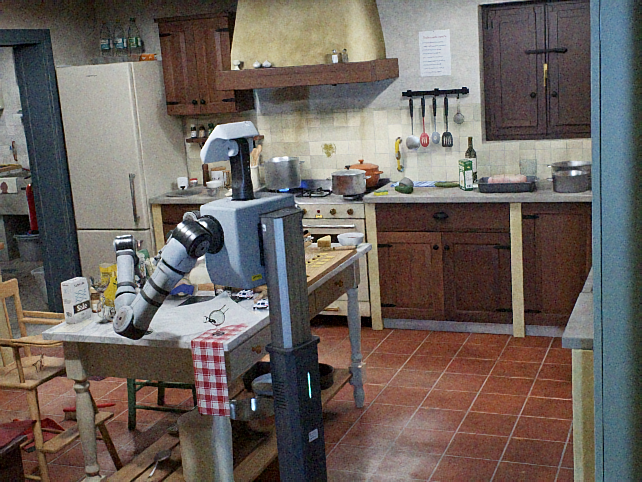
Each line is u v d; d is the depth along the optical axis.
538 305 5.586
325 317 6.390
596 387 2.016
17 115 9.147
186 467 3.605
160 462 3.778
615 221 1.921
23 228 9.252
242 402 4.113
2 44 6.165
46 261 6.808
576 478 2.963
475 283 5.700
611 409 2.012
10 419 4.945
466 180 5.735
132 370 3.463
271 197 2.948
